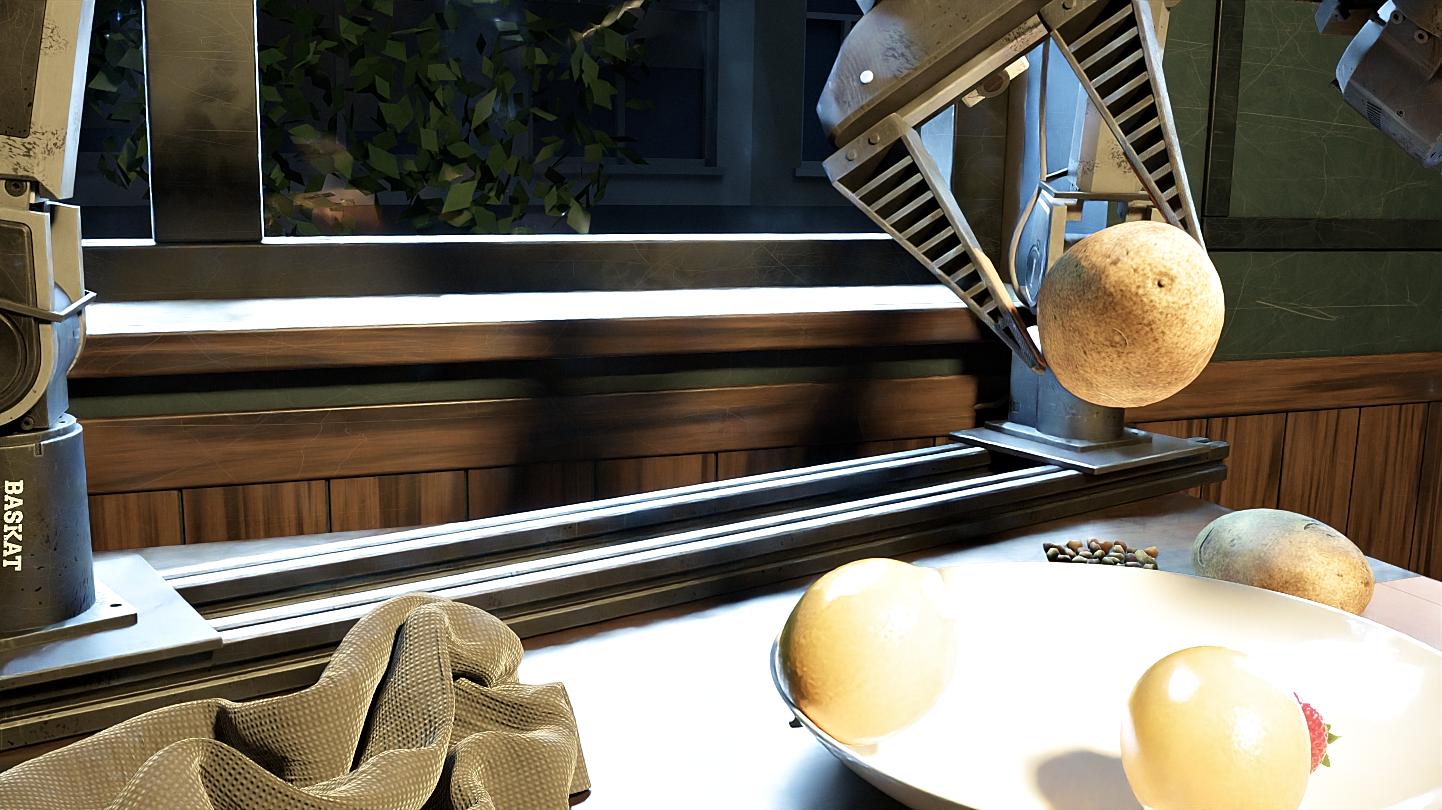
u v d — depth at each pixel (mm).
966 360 1076
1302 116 1162
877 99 569
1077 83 1128
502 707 496
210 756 404
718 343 959
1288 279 1191
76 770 462
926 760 509
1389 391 1257
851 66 577
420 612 498
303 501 895
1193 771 423
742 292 1104
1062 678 595
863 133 574
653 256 1118
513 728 498
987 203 1231
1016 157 1217
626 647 655
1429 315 1268
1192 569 798
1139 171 516
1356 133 1190
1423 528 1317
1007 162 1230
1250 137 1145
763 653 651
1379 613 717
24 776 451
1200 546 716
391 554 704
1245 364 1181
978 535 855
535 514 779
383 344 870
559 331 913
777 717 576
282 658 591
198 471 862
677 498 822
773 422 1013
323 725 465
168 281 979
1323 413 1234
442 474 928
